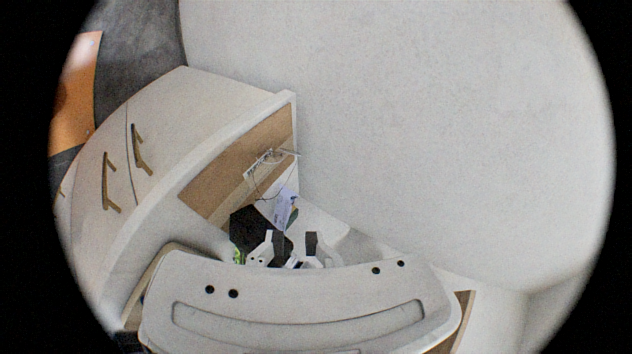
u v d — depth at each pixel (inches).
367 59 8.69
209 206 7.74
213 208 8.12
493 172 8.06
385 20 6.53
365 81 9.76
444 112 8.21
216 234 9.31
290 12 8.35
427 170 11.49
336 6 7.03
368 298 2.74
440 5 4.43
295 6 7.89
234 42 12.39
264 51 11.74
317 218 25.53
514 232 8.74
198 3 9.77
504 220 9.11
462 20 4.32
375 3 6.04
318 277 3.22
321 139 15.54
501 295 13.88
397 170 13.15
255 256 3.73
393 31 6.78
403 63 7.77
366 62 8.86
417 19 5.65
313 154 17.74
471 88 6.35
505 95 5.13
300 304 2.47
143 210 3.83
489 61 4.77
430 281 2.97
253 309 2.09
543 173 4.87
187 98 11.07
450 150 9.41
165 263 2.05
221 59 15.08
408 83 8.40
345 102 11.61
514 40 2.98
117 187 4.16
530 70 3.16
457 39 5.19
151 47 12.04
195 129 8.59
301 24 8.78
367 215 20.37
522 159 5.99
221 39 12.81
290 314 2.20
